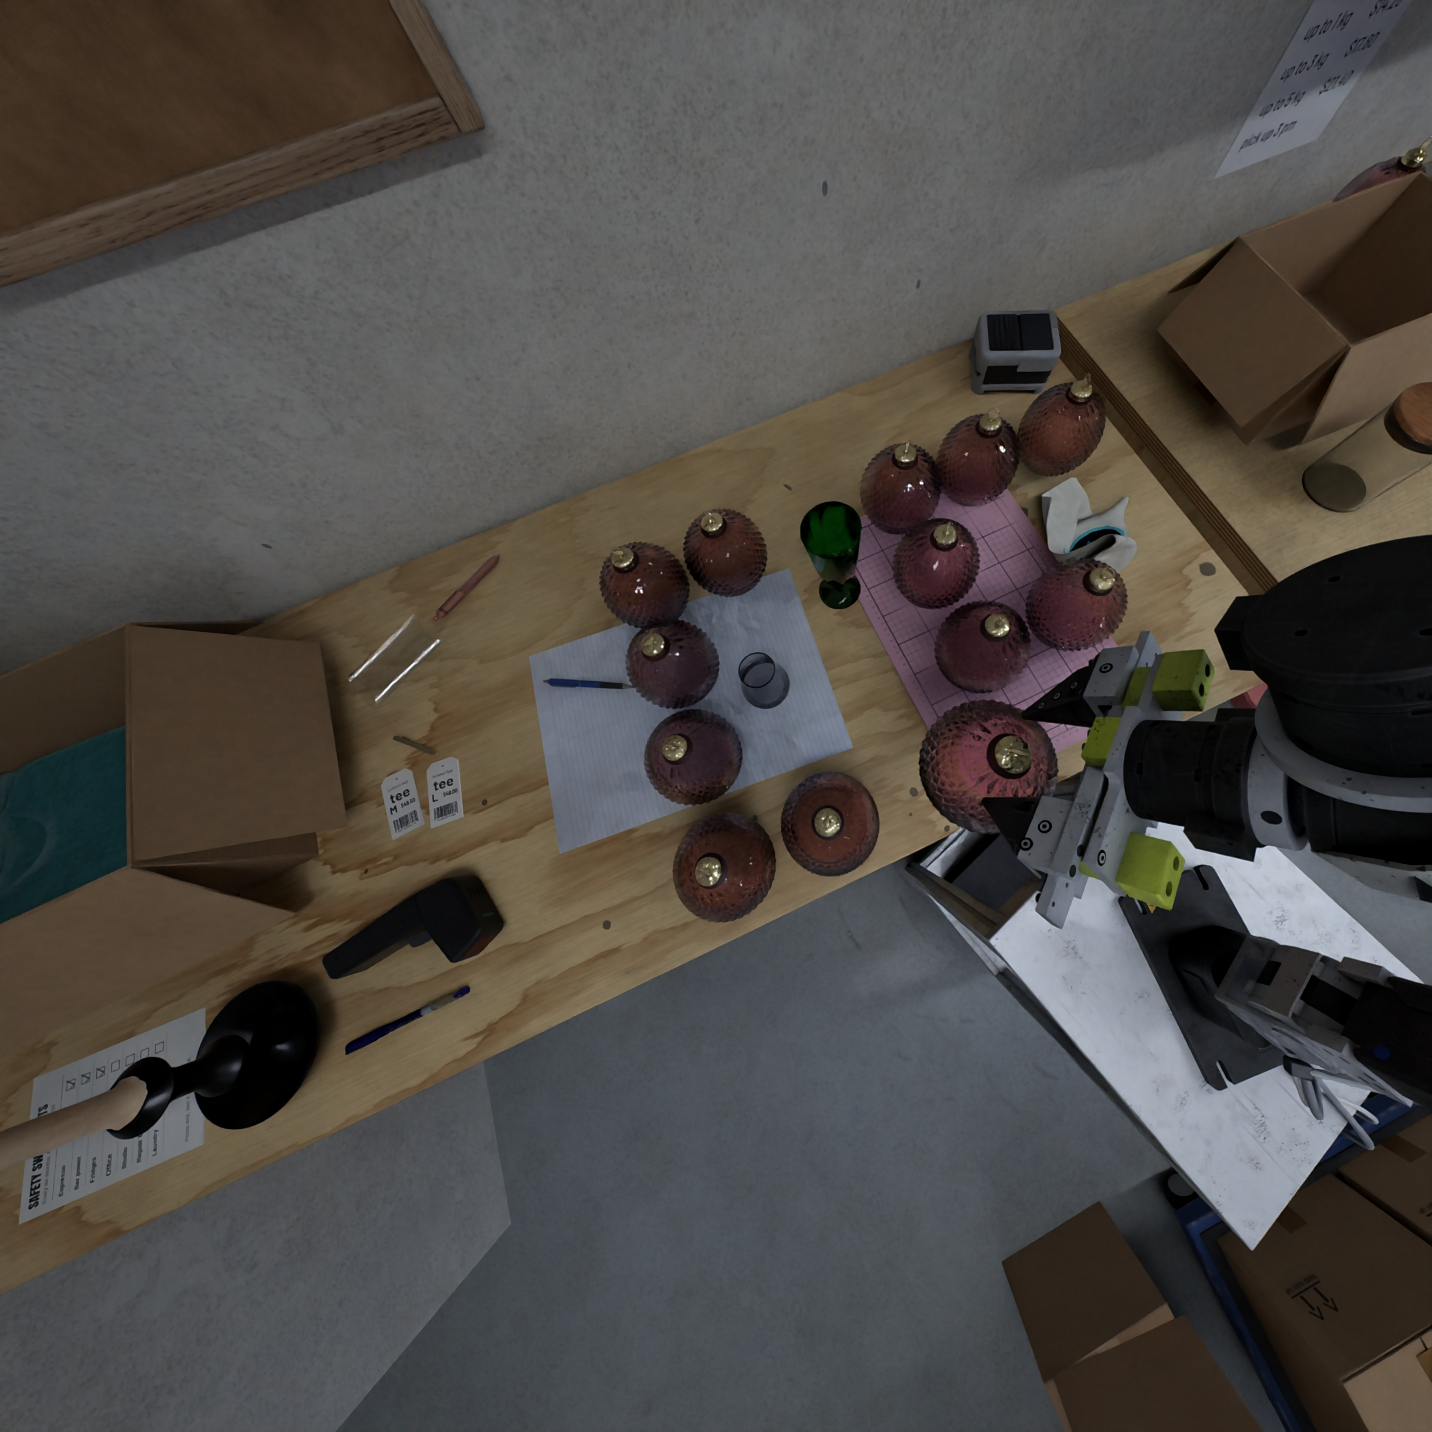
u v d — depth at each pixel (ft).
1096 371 2.478
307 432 1.706
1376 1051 1.021
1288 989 1.235
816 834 1.487
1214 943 1.604
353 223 1.323
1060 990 1.714
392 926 1.695
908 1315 3.619
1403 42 2.132
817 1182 3.882
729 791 1.909
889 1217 3.794
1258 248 2.076
